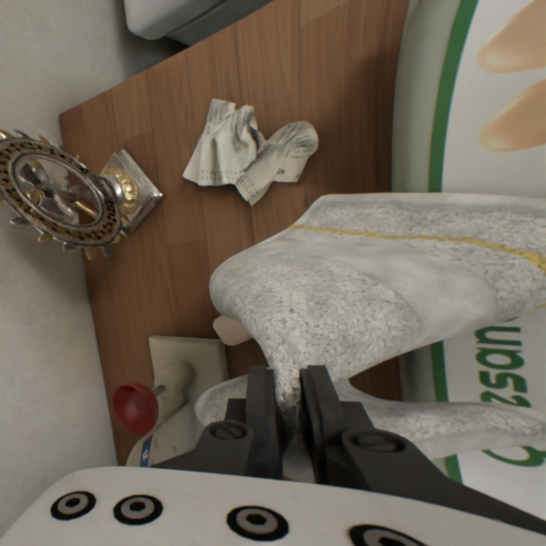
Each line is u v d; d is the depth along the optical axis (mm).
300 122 286
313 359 140
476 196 192
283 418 128
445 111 198
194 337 394
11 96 405
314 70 281
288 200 310
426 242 186
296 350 135
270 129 307
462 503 72
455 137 197
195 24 453
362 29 264
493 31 189
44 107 436
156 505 66
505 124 190
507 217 184
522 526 76
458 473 227
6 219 398
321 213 247
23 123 415
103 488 75
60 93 454
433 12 198
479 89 192
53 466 441
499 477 220
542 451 209
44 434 432
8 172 308
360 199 231
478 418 160
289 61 290
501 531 59
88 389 483
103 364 491
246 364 364
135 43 557
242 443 96
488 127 192
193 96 340
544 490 214
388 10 257
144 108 373
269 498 65
